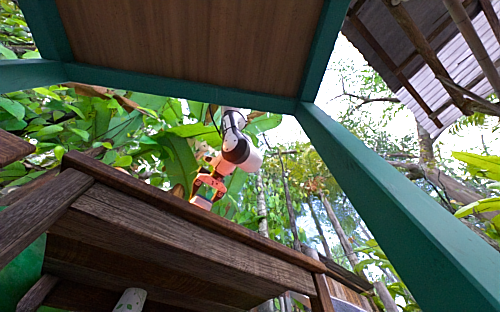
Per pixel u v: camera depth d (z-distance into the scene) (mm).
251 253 481
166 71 278
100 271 585
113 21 244
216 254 416
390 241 92
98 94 1337
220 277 604
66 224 448
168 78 271
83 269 574
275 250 512
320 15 237
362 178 117
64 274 593
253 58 268
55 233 473
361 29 1368
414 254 79
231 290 661
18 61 211
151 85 264
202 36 253
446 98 1694
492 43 1483
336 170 149
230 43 258
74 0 232
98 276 601
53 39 235
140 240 486
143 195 392
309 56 258
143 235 353
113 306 634
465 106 1533
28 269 569
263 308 1264
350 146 146
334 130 176
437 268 70
